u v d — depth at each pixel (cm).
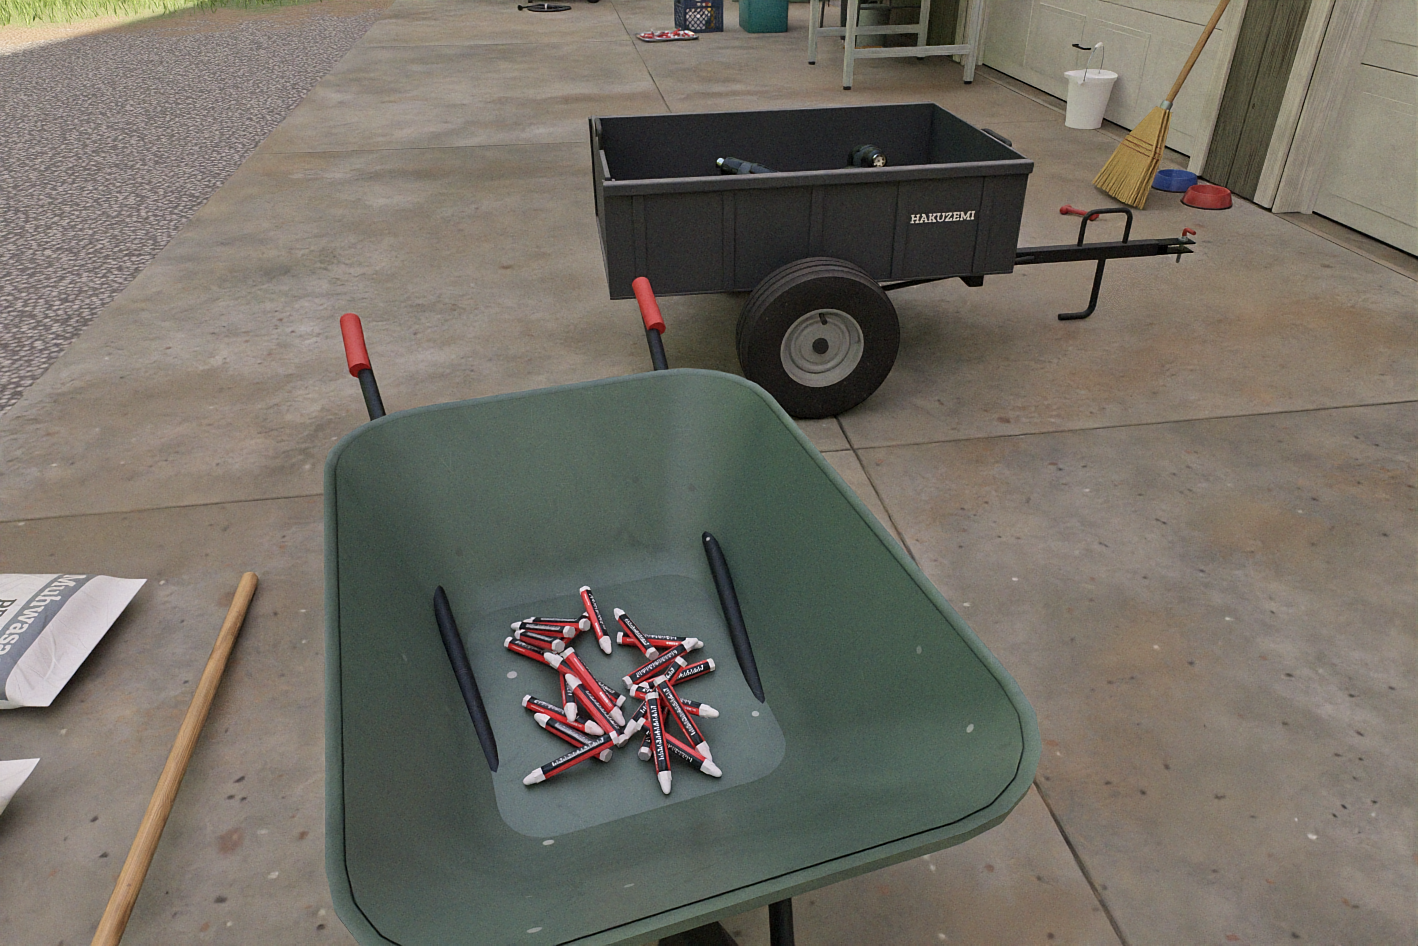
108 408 259.7
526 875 93.8
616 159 292.7
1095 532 209.5
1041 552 203.6
